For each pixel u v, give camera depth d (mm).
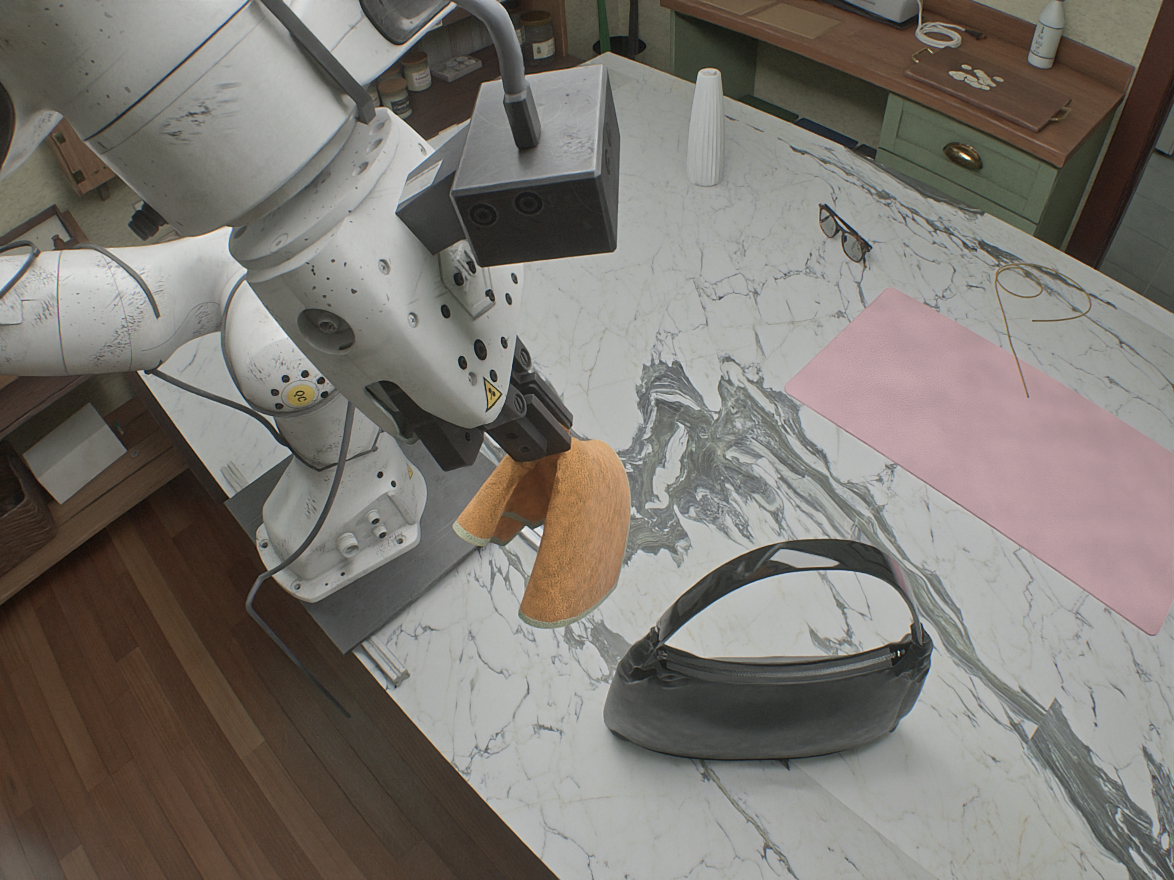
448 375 271
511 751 783
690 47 2167
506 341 309
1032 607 844
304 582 881
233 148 204
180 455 1987
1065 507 921
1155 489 926
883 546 911
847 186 1380
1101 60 1609
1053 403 1030
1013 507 928
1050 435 995
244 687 1743
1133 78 1585
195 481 2142
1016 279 1203
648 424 1050
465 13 2002
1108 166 1757
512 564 926
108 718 1689
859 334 1132
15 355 556
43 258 568
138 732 1668
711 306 1190
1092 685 775
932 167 1721
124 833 1510
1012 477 956
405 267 258
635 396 1082
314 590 875
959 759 743
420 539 923
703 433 1035
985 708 774
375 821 1541
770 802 734
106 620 1862
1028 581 865
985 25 1789
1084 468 957
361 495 853
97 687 1741
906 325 1140
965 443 996
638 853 711
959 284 1199
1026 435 998
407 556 909
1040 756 733
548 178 220
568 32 2660
